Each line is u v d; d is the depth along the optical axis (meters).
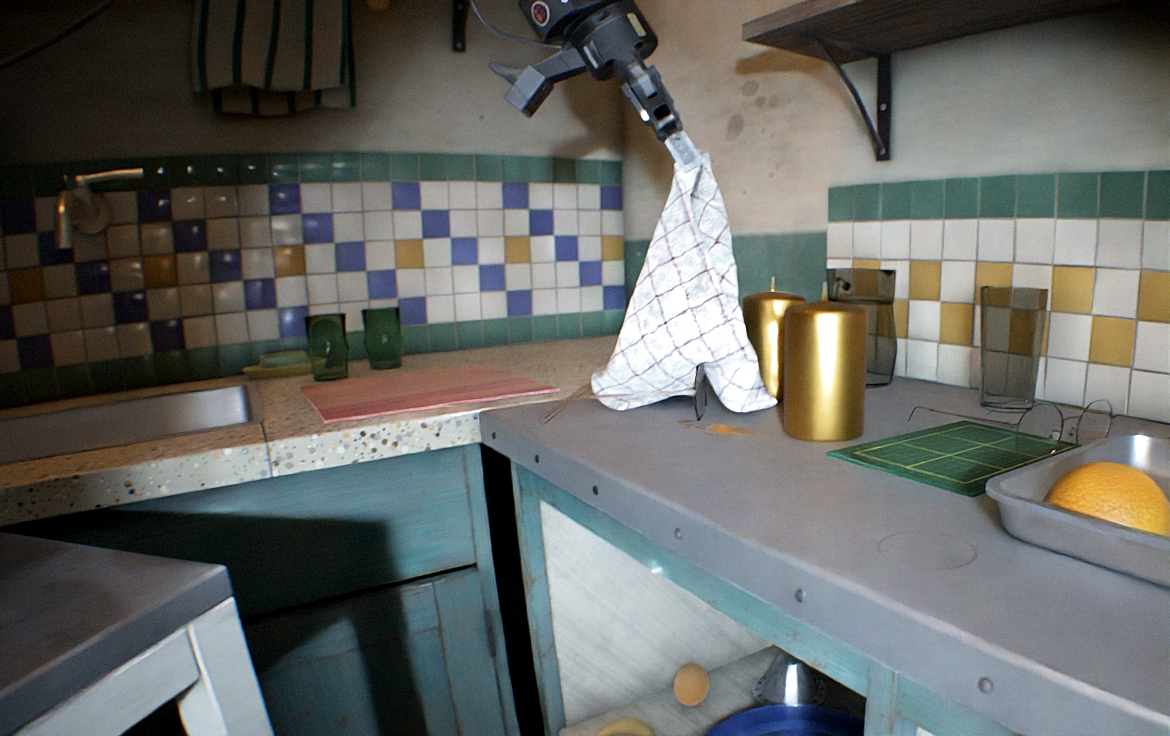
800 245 1.028
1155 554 0.314
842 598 0.335
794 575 0.360
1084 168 0.687
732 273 0.661
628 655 0.874
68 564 0.268
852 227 0.938
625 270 1.420
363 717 0.715
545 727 0.832
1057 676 0.253
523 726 1.475
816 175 0.979
